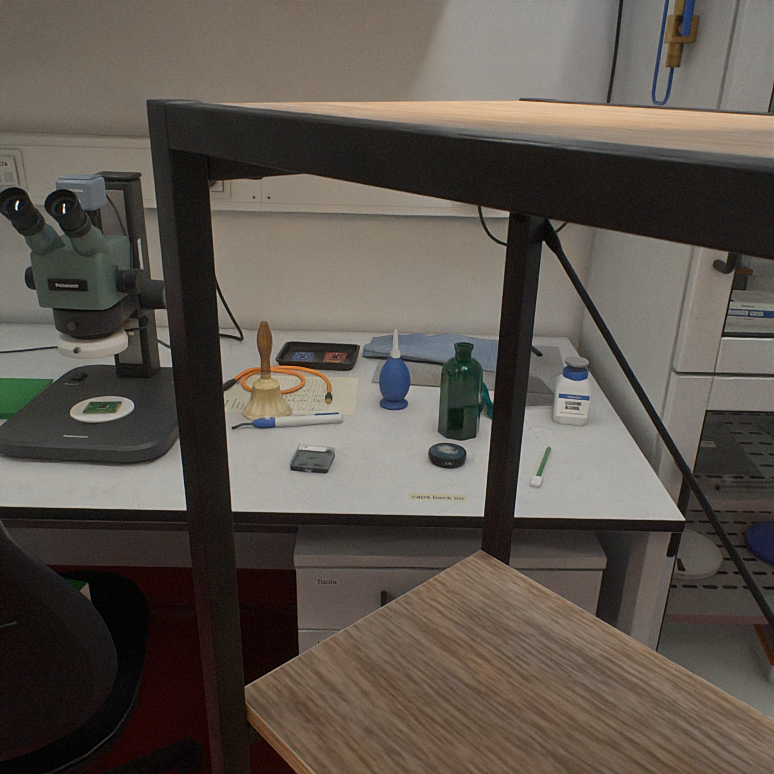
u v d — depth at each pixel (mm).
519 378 608
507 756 476
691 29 1071
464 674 540
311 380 1414
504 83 1487
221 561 450
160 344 1571
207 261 382
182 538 1902
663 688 533
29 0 1424
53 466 1088
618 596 1369
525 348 601
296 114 289
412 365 1492
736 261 1008
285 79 1481
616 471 1122
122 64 1468
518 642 572
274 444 1171
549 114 367
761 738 495
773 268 1606
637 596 1091
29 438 1096
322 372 1453
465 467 1120
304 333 1662
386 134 245
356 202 1502
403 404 1306
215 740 508
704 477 1351
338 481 1072
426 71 1477
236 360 1499
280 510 998
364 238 1606
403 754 475
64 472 1073
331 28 1446
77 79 1478
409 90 1491
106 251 1062
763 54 952
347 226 1595
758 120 368
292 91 1490
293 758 476
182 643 1830
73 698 909
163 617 1914
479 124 283
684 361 1115
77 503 999
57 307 1076
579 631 585
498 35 1453
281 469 1099
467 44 1459
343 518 998
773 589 1448
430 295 1656
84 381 1297
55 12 1432
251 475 1081
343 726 494
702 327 1094
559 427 1256
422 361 1514
